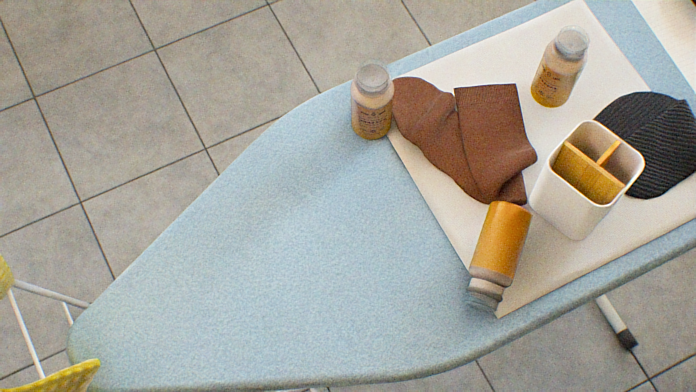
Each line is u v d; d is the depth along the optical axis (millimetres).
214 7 2243
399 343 1005
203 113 2121
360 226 1061
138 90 2141
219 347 998
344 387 1867
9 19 2213
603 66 1157
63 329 1902
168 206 2022
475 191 1075
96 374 982
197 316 1012
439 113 1098
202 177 2053
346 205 1071
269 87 2154
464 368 1890
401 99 1127
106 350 993
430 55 1160
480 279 995
